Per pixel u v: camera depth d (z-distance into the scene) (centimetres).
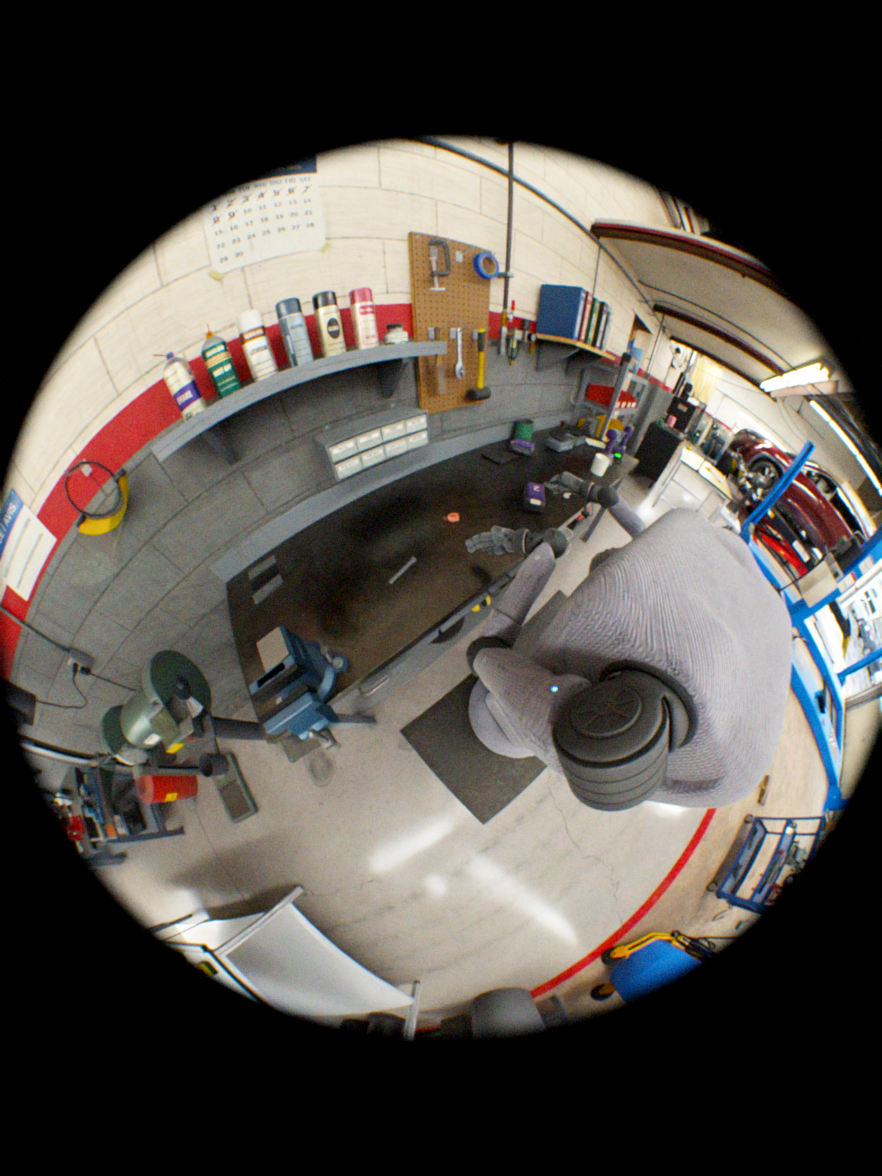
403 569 65.6
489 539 61.1
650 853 57.3
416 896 61.1
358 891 59.9
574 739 14.5
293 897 43.1
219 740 101.5
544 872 66.9
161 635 53.0
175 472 34.5
